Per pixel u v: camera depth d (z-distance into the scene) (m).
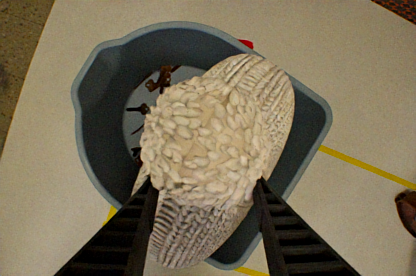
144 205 0.173
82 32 0.733
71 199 0.751
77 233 0.756
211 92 0.172
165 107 0.170
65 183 0.749
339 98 0.772
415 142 0.790
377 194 0.791
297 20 0.757
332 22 0.762
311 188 0.780
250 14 0.751
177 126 0.162
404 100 0.782
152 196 0.183
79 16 0.730
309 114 0.561
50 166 0.745
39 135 0.740
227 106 0.165
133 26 0.739
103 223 0.758
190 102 0.164
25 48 1.420
